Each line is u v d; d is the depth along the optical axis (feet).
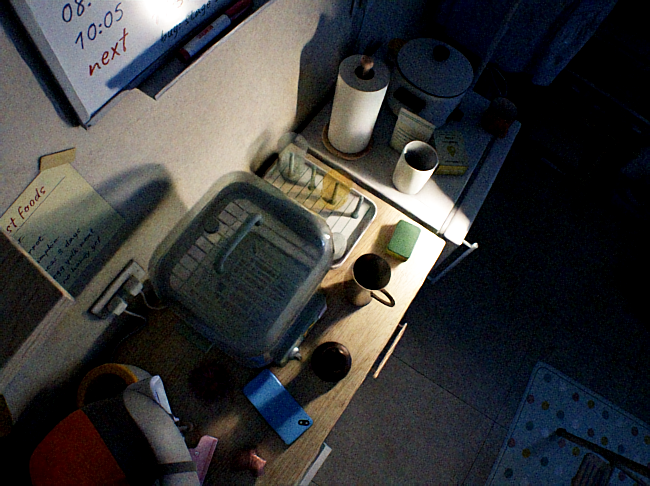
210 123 2.283
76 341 2.257
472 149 3.633
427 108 3.340
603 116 5.560
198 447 2.450
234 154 2.789
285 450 2.545
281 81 2.751
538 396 5.473
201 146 2.344
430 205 3.359
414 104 3.246
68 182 1.543
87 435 1.326
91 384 2.219
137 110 1.684
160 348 2.733
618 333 5.957
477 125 3.754
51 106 1.268
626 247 6.618
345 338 2.877
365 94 2.772
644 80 5.737
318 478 4.870
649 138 5.342
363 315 2.953
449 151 3.403
